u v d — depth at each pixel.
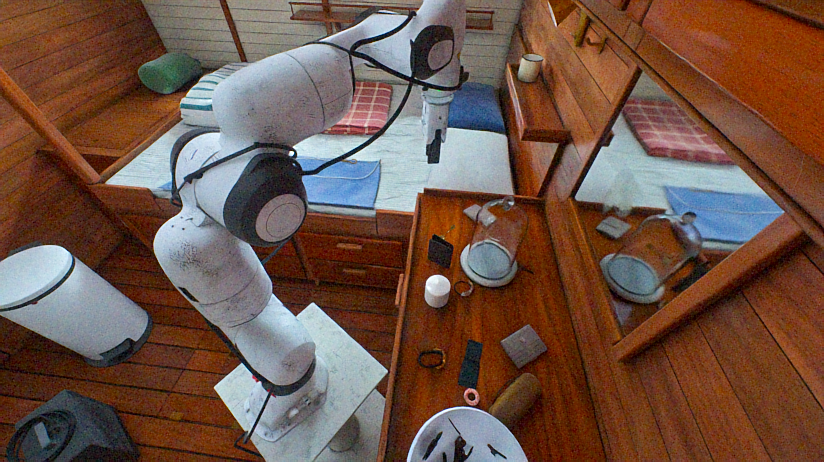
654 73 0.256
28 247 1.396
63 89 1.749
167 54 2.124
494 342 0.839
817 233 0.138
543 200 1.196
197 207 0.401
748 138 0.173
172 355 1.651
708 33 0.182
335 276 1.776
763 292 0.393
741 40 0.161
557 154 1.087
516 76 1.368
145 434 1.413
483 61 2.168
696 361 0.479
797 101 0.133
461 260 0.998
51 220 1.751
